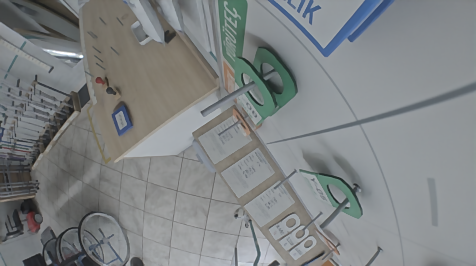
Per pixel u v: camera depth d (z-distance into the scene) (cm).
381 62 5.4
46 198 129.6
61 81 118.8
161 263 124.4
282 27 10.8
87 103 148.9
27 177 124.7
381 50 5.1
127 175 137.8
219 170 51.5
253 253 127.2
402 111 5.5
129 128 56.3
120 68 61.2
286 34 11.0
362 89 7.7
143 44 61.9
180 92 59.1
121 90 59.6
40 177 133.9
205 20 28.3
